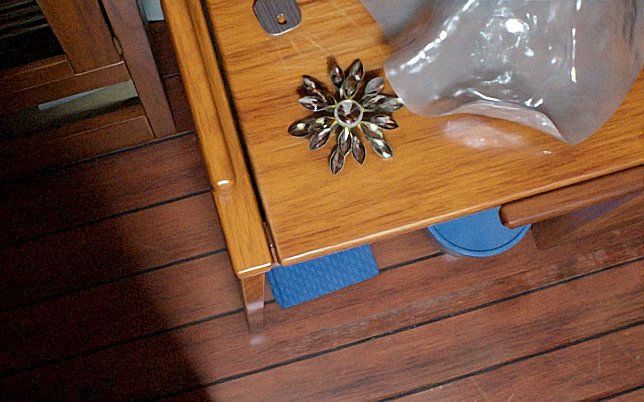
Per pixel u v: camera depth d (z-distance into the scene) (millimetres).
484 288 1359
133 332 1331
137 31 985
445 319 1350
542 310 1357
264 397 1325
